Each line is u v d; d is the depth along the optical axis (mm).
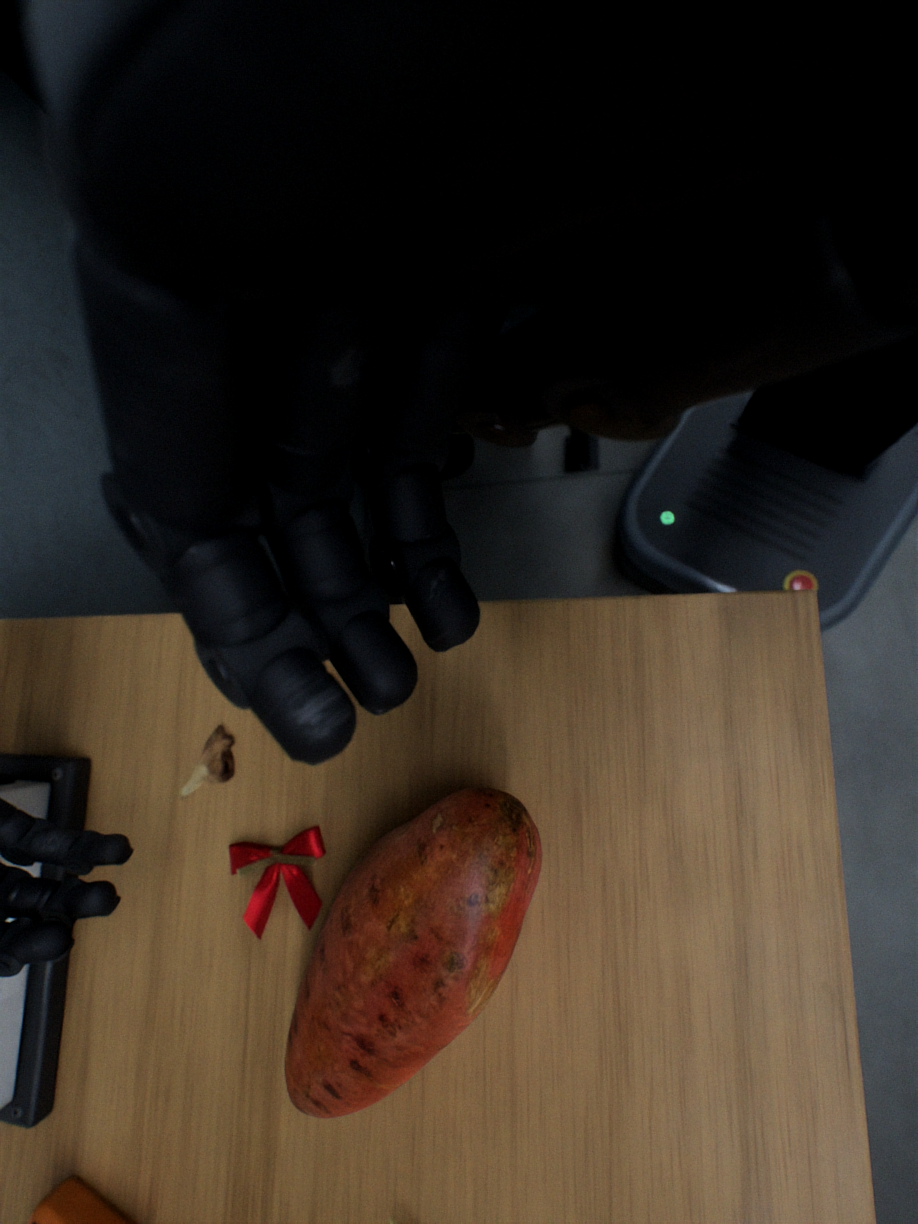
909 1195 901
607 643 290
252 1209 293
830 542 850
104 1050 330
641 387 71
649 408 75
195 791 341
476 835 206
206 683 351
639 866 270
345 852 310
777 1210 235
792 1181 235
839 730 1026
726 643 275
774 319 50
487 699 302
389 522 111
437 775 303
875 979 956
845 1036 238
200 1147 306
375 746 315
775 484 882
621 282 60
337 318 68
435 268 53
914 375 630
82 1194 311
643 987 261
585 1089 261
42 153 578
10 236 543
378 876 219
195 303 51
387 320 75
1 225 535
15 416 542
